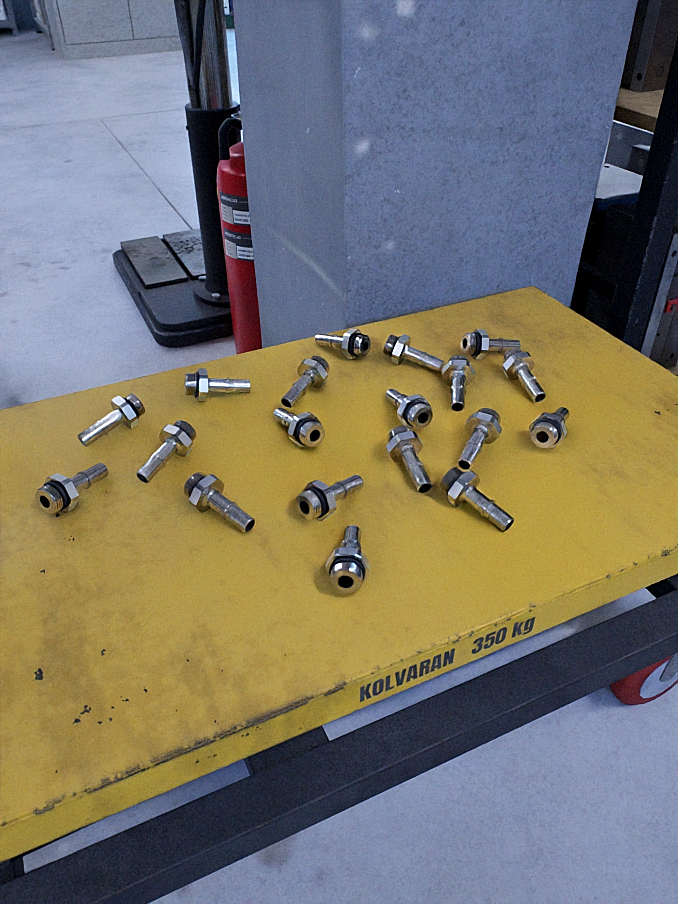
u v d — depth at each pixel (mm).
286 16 945
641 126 1133
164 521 683
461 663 601
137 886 609
